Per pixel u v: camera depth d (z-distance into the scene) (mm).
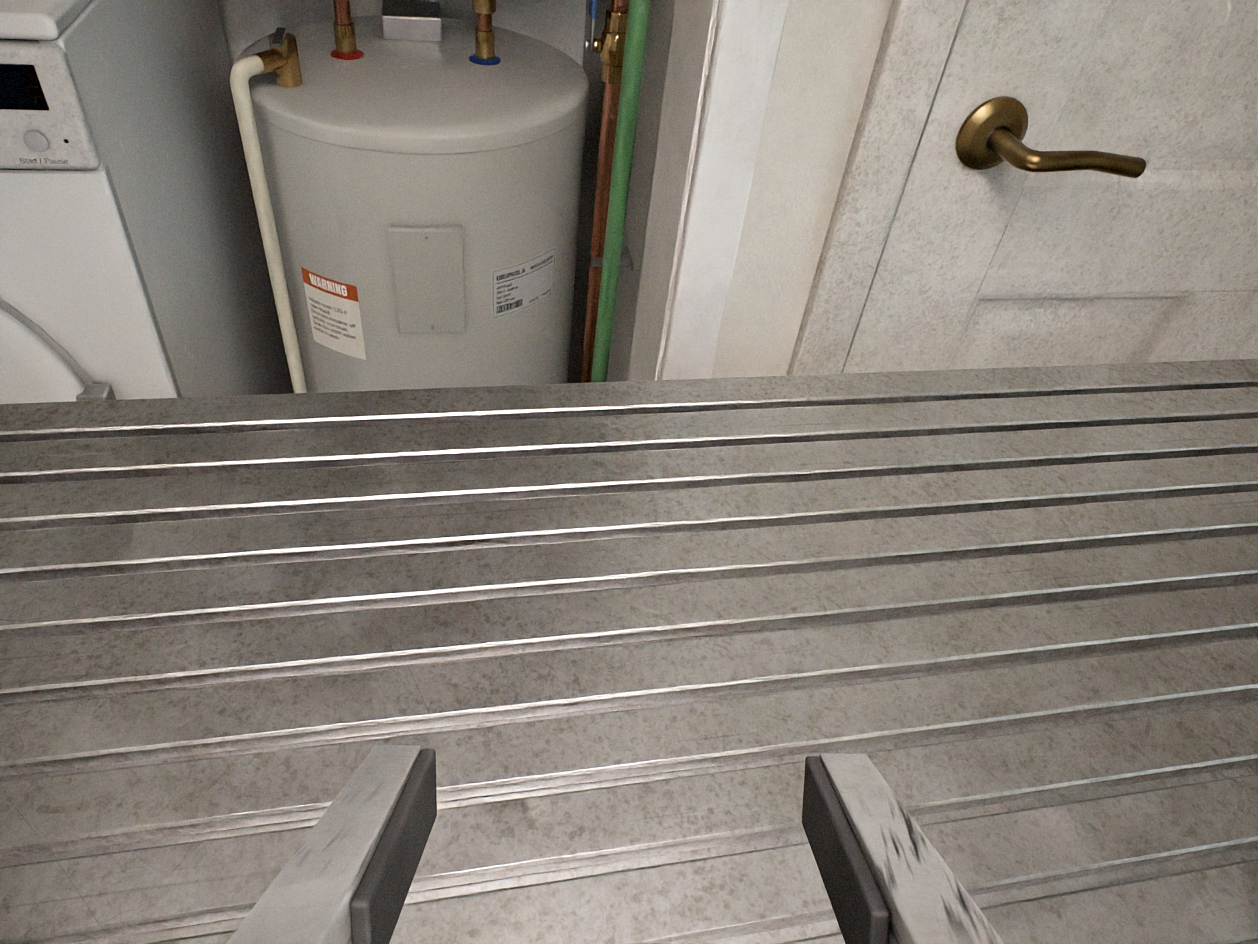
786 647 484
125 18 915
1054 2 699
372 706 432
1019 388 699
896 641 495
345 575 492
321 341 1327
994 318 933
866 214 783
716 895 380
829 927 386
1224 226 893
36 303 906
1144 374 733
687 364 869
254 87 1130
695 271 795
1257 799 441
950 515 578
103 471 536
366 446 574
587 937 362
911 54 688
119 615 457
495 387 634
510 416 618
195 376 1100
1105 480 622
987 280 885
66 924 347
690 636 498
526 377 1424
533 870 387
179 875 365
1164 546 576
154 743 407
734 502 567
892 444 629
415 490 547
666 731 437
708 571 523
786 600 509
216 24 1317
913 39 680
